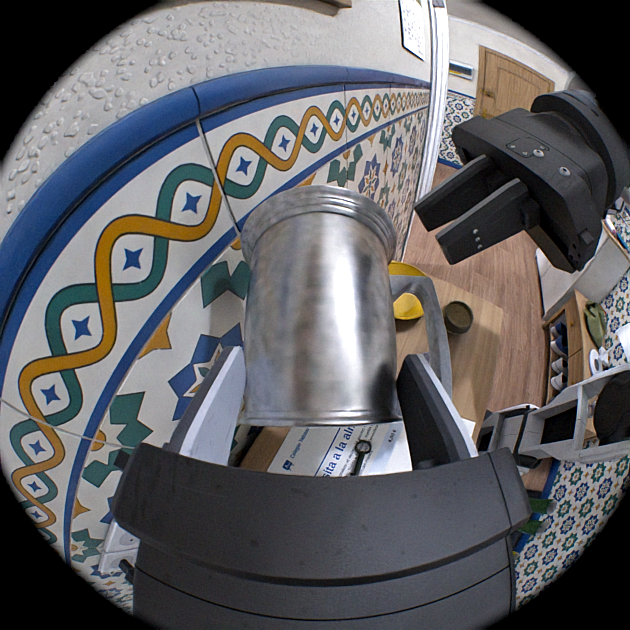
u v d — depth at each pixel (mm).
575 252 54
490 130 74
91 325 84
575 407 234
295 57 102
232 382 87
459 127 90
